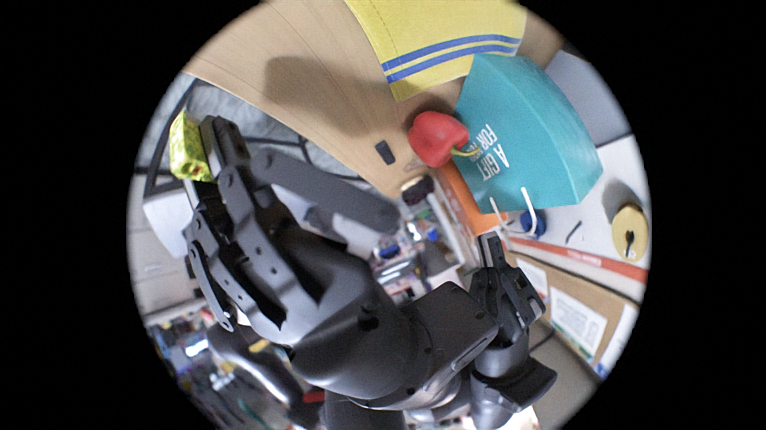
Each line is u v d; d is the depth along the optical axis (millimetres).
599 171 56
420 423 663
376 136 193
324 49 51
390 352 60
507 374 94
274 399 1087
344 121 138
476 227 390
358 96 112
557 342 273
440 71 101
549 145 78
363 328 66
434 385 66
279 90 65
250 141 626
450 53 77
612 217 72
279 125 780
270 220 51
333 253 60
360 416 80
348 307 65
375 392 55
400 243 7487
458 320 92
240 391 1155
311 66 61
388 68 87
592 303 131
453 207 539
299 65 55
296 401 219
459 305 102
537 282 435
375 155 245
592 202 121
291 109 89
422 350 87
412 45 65
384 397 64
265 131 743
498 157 164
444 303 111
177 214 139
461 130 157
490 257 149
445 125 153
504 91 85
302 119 107
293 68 54
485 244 152
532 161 110
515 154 130
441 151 172
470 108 152
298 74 62
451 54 78
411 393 63
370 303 68
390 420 81
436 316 104
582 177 65
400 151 270
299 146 964
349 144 183
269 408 943
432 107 170
